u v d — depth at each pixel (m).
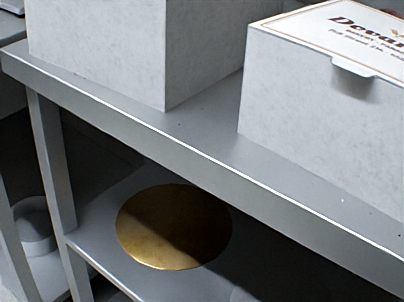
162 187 0.933
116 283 0.728
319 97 0.337
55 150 0.703
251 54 0.369
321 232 0.334
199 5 0.422
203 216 0.865
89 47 0.477
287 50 0.340
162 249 0.787
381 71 0.296
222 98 0.477
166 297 0.702
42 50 0.545
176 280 0.733
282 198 0.347
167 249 0.788
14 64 0.574
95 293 1.297
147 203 0.889
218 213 0.874
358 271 0.323
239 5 0.487
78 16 0.465
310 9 0.418
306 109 0.351
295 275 0.742
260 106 0.386
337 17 0.404
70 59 0.511
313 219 0.334
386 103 0.294
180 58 0.431
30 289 0.943
